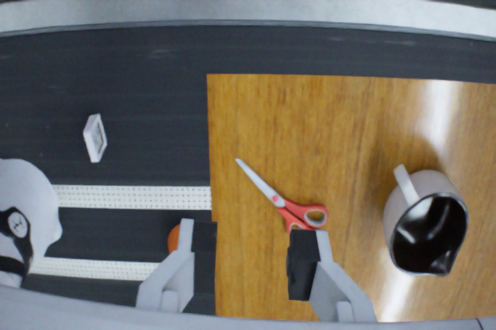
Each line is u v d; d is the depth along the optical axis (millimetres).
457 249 742
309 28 642
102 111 690
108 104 685
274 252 832
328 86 684
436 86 687
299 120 709
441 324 130
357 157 743
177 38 642
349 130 720
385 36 649
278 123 710
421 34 648
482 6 634
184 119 702
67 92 672
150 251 824
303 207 776
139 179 751
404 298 910
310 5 629
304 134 720
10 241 625
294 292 166
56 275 852
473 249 857
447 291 910
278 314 912
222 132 714
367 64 669
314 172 754
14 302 114
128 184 755
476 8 631
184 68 664
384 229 752
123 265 840
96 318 117
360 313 140
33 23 620
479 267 883
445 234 784
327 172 755
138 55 651
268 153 734
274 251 831
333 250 836
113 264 838
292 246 169
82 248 819
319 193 774
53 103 679
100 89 673
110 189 758
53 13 616
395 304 917
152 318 121
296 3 627
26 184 704
